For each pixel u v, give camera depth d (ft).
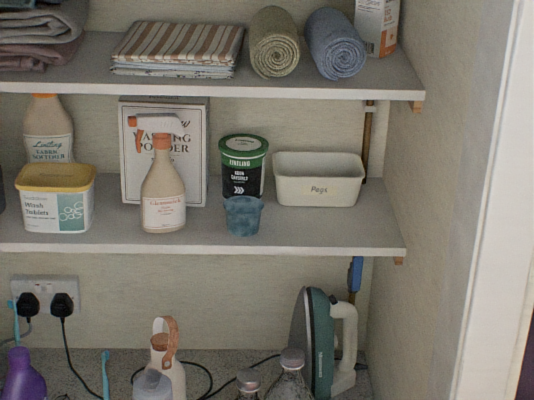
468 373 3.942
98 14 5.586
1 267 6.407
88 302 6.566
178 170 5.559
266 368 6.590
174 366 5.395
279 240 5.326
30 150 5.586
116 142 5.988
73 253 6.372
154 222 5.305
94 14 5.585
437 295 4.503
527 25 3.222
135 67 4.893
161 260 6.421
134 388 5.021
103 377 5.810
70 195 5.192
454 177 4.201
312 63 5.196
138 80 4.836
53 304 6.351
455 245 4.010
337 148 6.058
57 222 5.277
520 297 3.765
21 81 4.761
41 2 5.352
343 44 4.846
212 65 4.884
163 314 6.635
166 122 5.082
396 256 5.377
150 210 5.268
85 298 6.549
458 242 3.959
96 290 6.521
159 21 5.618
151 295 6.555
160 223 5.314
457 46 4.182
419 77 5.004
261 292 6.572
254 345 6.790
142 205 5.284
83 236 5.292
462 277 3.884
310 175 5.981
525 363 4.583
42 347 6.739
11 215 5.495
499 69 3.398
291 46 4.818
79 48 5.305
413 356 5.053
